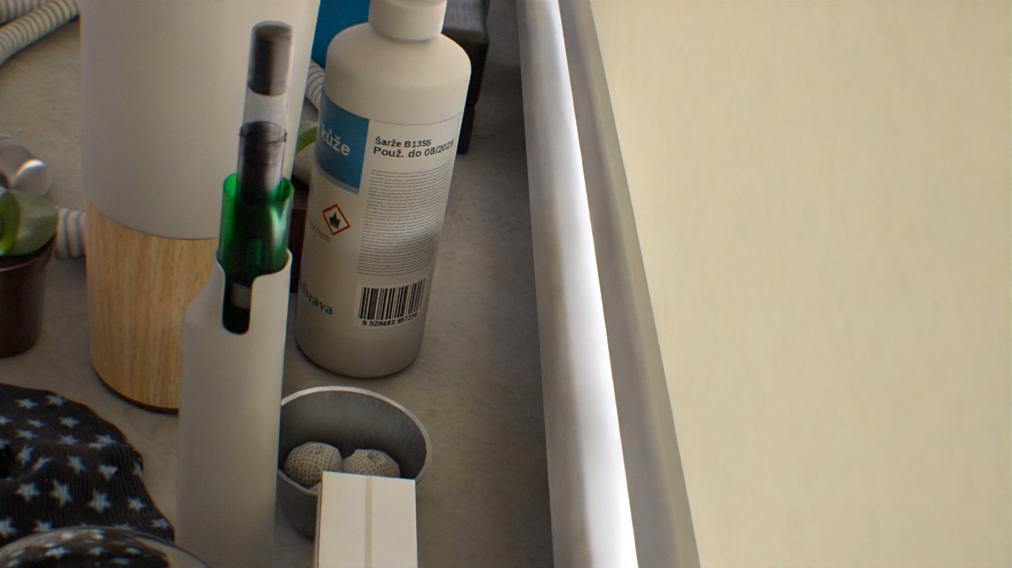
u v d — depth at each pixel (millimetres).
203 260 463
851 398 230
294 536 461
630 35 498
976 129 193
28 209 483
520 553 476
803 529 244
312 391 481
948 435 189
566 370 424
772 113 302
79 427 479
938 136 207
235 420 357
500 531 484
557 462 400
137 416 498
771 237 291
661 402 360
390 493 382
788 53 295
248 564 388
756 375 288
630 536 361
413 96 473
